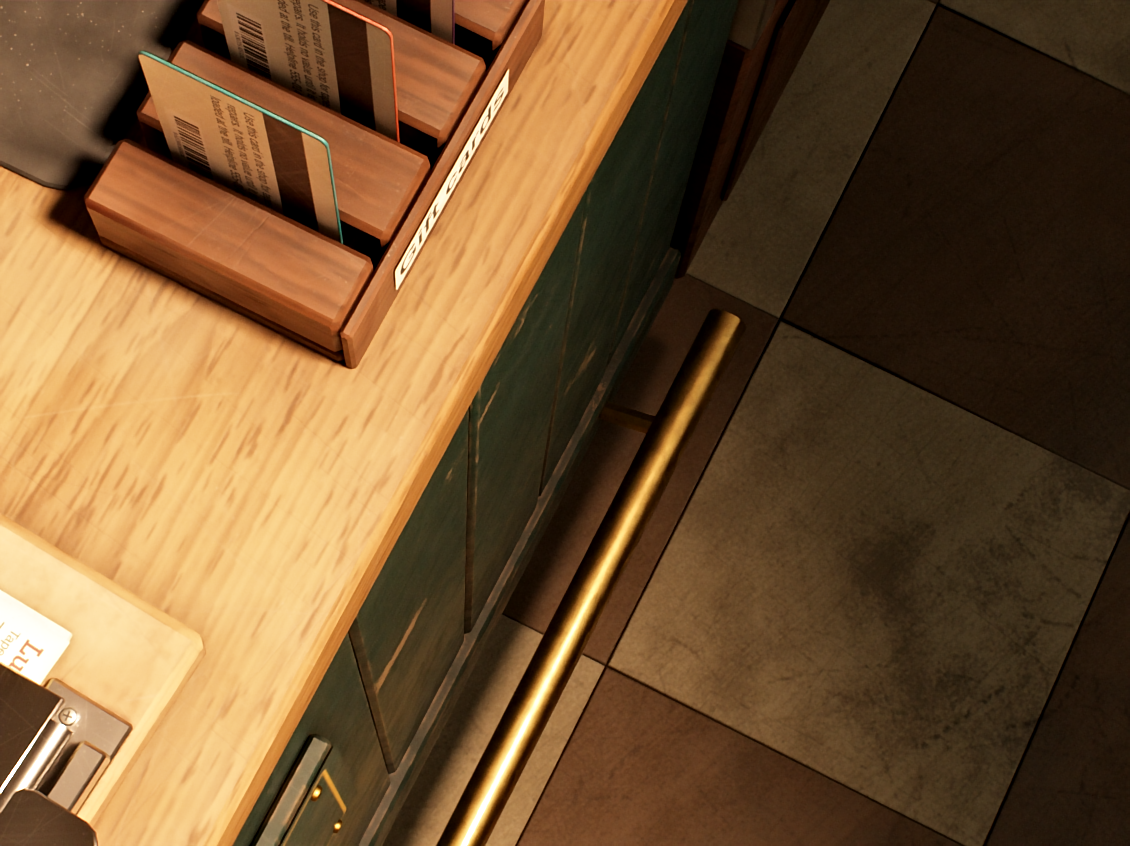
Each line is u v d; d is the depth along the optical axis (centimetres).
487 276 61.9
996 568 158.4
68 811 53.4
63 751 56.0
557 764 153.1
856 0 170.3
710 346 143.6
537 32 62.9
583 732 153.5
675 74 99.2
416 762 136.2
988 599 157.8
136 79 62.7
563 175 62.9
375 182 58.9
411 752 136.1
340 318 57.9
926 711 155.3
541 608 155.8
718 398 160.8
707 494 158.8
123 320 61.0
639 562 157.1
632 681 154.7
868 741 154.5
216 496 59.7
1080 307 164.3
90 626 57.2
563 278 93.7
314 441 60.3
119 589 57.7
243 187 59.1
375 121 59.6
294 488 59.9
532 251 62.4
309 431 60.4
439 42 60.1
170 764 57.7
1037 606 157.8
